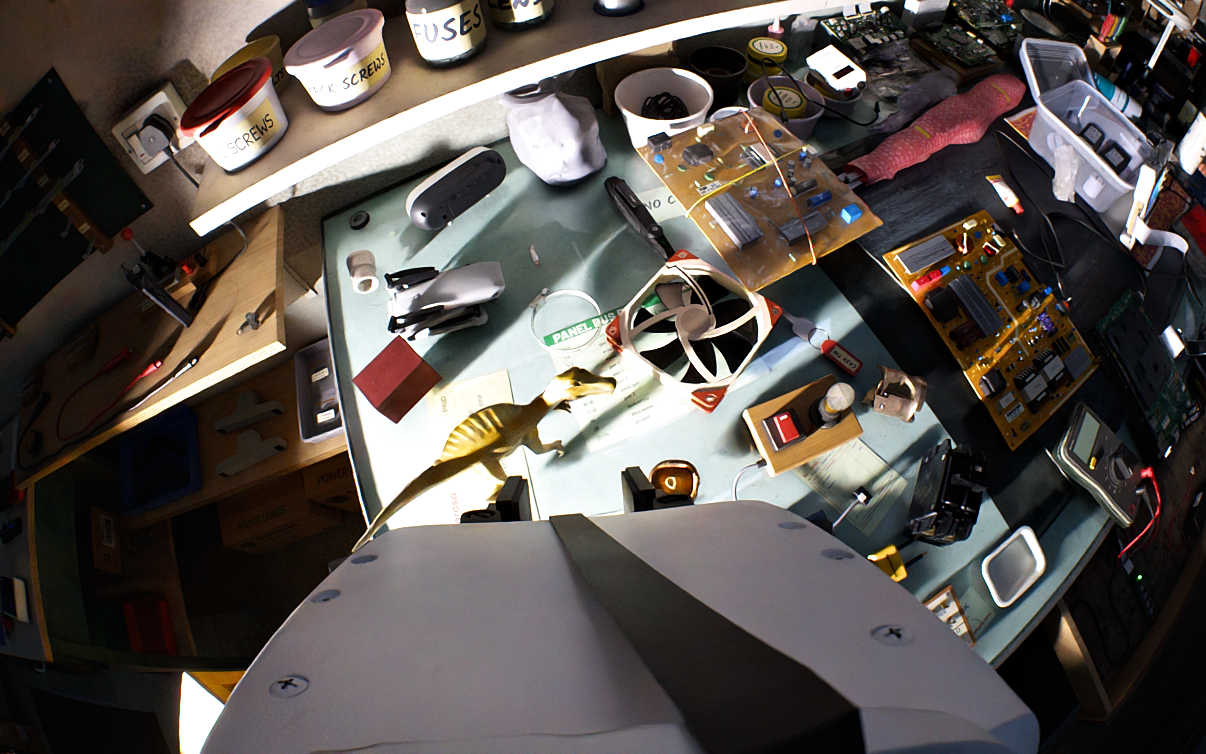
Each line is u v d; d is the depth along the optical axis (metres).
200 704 0.277
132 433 0.708
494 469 0.389
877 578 0.055
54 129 0.304
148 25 0.331
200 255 0.532
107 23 0.288
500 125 0.731
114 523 0.746
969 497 0.342
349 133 0.374
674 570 0.065
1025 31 0.978
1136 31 1.220
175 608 0.663
